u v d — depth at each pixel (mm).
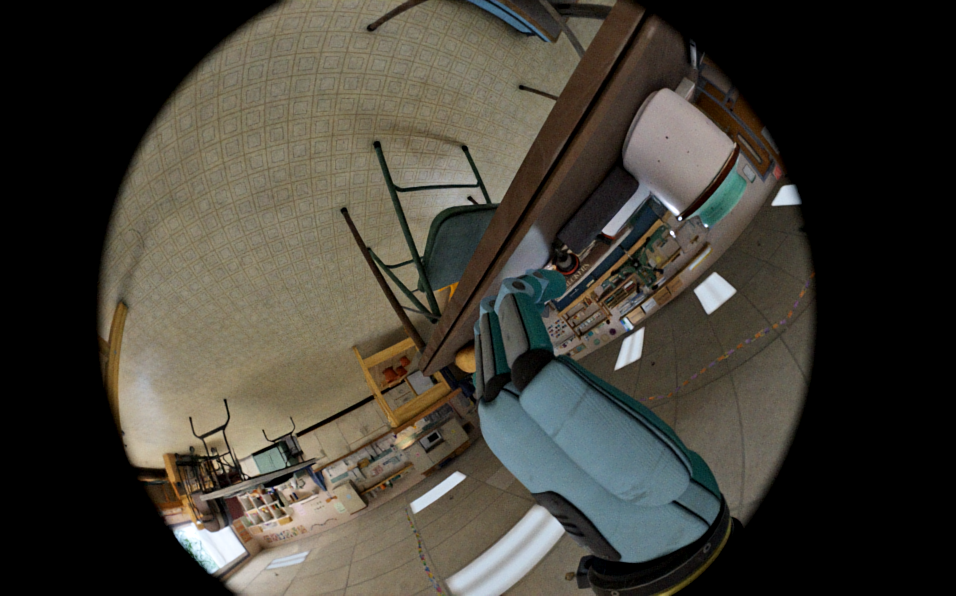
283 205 467
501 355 75
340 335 1387
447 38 224
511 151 873
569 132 75
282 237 555
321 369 1593
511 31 211
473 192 1030
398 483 3354
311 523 1964
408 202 844
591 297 2219
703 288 1570
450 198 977
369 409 3655
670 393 1076
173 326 271
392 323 1800
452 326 265
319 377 1689
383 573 782
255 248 489
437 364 387
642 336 2649
